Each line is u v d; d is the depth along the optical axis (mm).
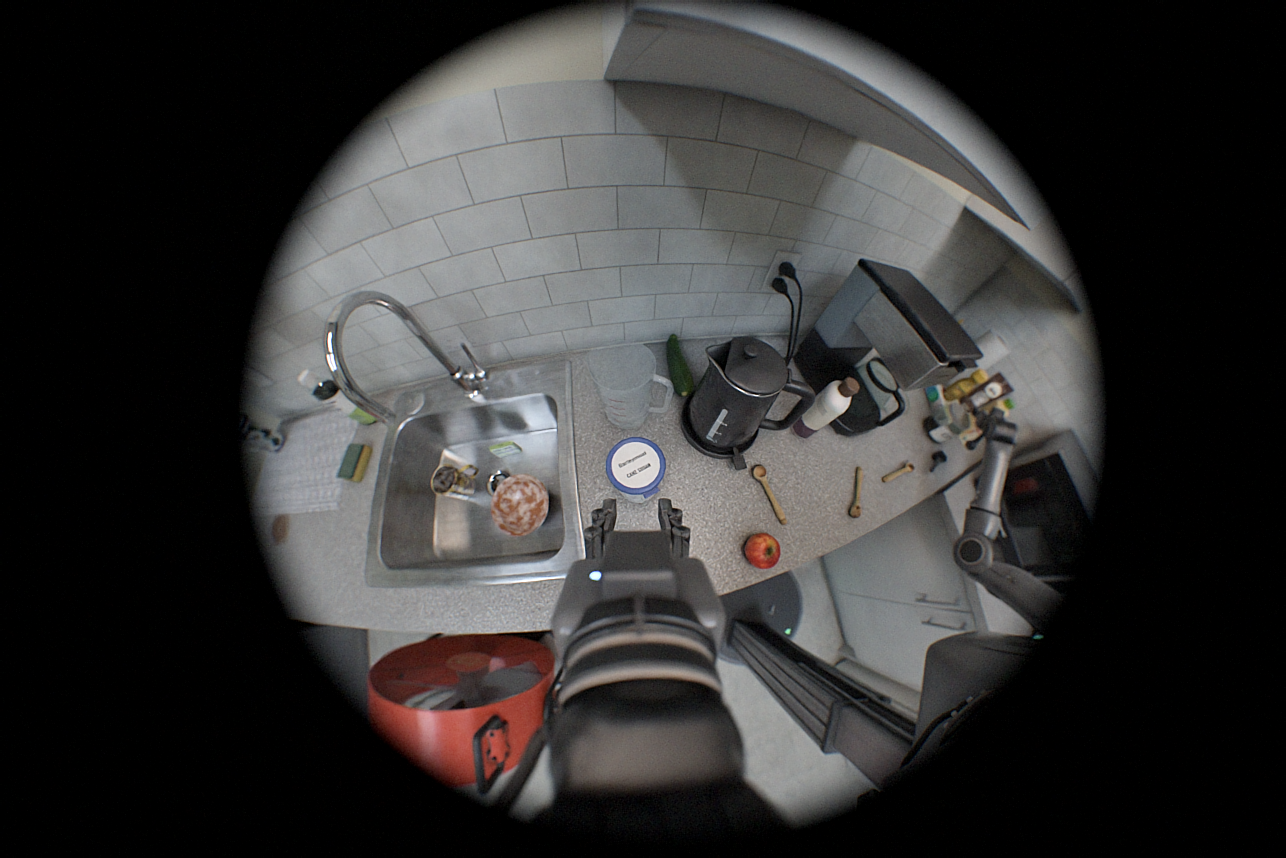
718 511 475
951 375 365
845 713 276
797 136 258
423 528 479
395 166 169
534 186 271
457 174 216
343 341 337
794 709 375
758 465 504
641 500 427
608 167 276
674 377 559
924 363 324
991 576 278
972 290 638
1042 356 461
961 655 154
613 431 531
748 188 338
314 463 375
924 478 554
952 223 388
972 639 173
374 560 324
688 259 456
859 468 536
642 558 98
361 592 289
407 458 480
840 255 487
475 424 580
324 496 349
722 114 229
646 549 105
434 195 225
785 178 323
